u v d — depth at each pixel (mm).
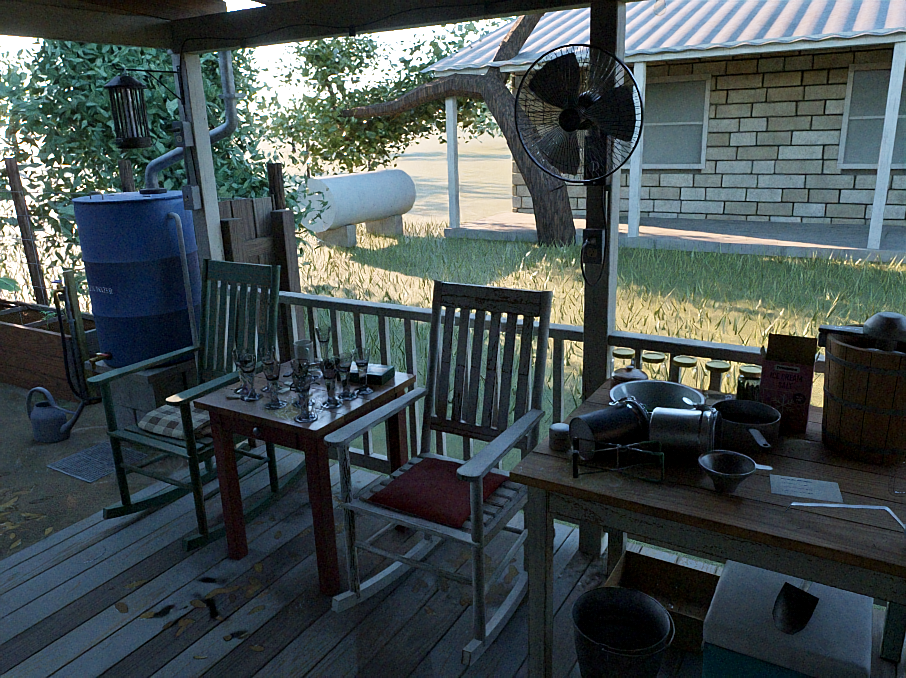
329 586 2551
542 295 2428
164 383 3767
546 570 1903
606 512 1765
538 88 2132
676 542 1688
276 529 3013
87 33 2839
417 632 2369
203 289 3286
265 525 3046
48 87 7207
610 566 2609
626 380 2205
